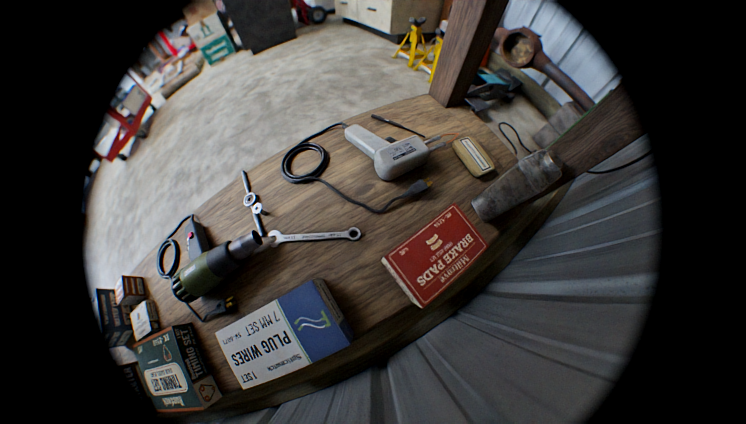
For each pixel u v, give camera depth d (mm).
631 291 76
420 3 674
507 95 696
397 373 254
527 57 476
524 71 731
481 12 183
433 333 328
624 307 68
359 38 1007
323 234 340
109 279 439
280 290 314
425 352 279
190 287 244
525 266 311
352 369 320
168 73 946
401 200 369
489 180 390
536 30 471
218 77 922
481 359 174
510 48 548
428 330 346
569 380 69
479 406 112
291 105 733
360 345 390
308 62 877
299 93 762
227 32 871
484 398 116
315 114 706
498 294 330
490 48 811
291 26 930
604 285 112
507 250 396
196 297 271
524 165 222
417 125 433
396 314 487
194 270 246
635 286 72
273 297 310
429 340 309
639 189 133
